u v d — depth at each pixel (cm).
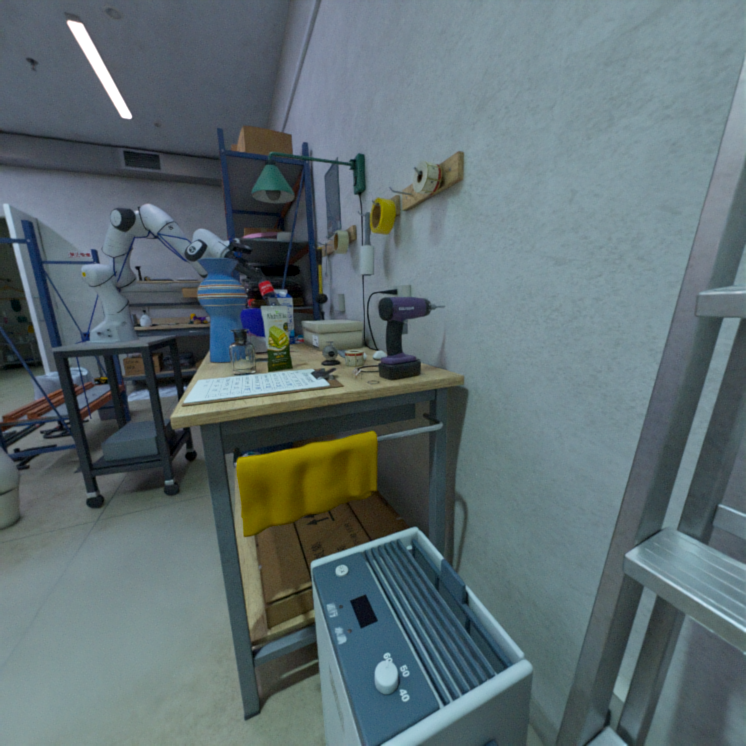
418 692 39.0
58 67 250.9
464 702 37.9
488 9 64.8
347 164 127.2
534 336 63.4
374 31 108.3
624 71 45.0
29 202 369.7
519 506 72.0
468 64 71.4
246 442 76.5
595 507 55.8
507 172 65.0
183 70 258.4
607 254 49.6
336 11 136.2
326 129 165.1
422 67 86.6
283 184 114.5
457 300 83.9
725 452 31.0
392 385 73.8
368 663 42.3
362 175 127.3
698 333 29.3
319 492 62.8
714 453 31.7
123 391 287.8
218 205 442.3
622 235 47.4
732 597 25.9
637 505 32.1
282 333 92.8
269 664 90.1
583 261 53.0
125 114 308.3
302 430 81.4
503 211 67.0
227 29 221.8
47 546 138.8
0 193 359.4
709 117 37.8
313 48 169.9
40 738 76.0
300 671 88.1
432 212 89.7
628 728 36.0
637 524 31.9
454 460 93.2
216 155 403.2
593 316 52.5
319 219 195.8
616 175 47.3
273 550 97.9
